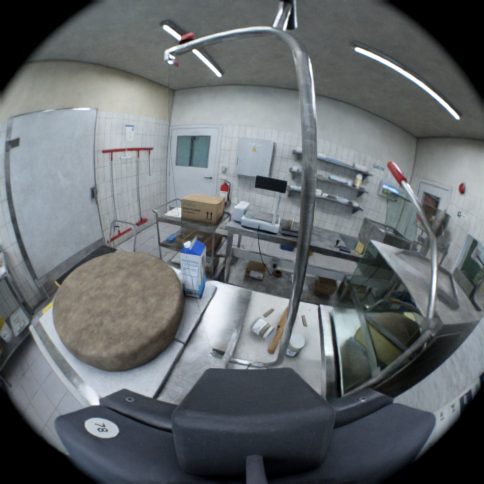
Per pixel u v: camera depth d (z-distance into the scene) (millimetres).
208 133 2933
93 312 414
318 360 550
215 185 3352
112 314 437
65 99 772
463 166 726
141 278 619
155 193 3327
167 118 2838
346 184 2696
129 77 1491
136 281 598
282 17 97
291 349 553
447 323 139
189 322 606
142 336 405
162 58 1270
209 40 143
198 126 2893
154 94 2189
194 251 621
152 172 3037
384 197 2543
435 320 164
